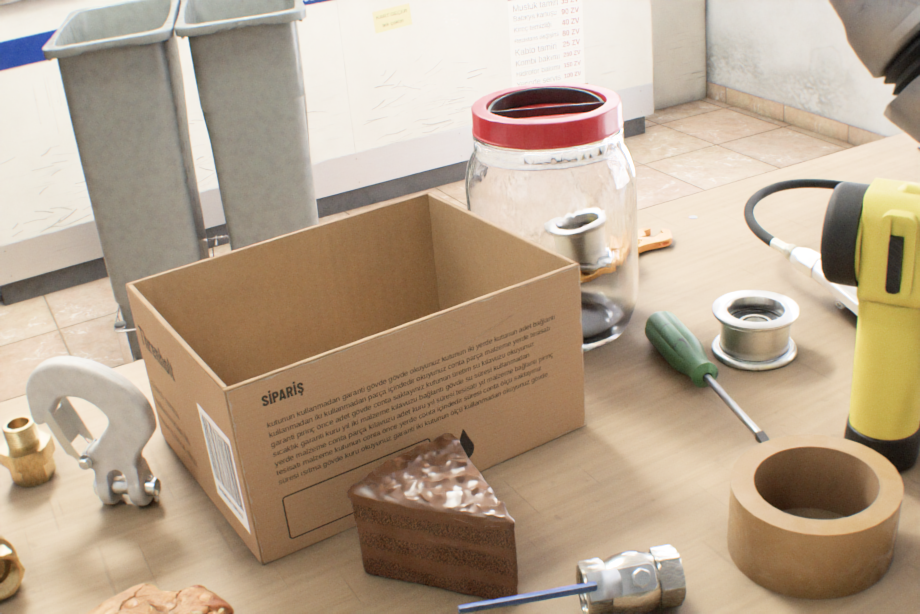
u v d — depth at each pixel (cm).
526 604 63.9
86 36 261.5
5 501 77.6
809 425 78.0
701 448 76.8
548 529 70.2
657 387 84.8
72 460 82.1
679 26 431.0
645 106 404.9
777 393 82.4
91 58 221.0
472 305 71.3
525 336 74.7
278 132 236.7
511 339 74.1
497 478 75.8
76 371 71.3
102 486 74.9
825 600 61.4
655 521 69.9
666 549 62.4
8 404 90.9
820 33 383.5
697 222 113.7
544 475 75.7
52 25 295.0
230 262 82.7
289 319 87.2
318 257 86.8
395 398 70.4
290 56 230.5
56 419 74.0
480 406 74.6
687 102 446.3
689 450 76.7
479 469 76.5
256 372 87.1
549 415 78.4
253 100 232.2
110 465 74.5
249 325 85.4
